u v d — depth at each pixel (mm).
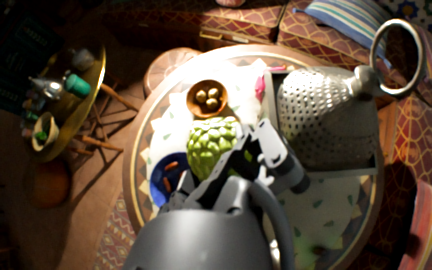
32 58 1449
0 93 1224
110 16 996
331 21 512
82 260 1051
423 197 309
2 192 1522
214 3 728
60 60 840
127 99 1240
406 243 319
